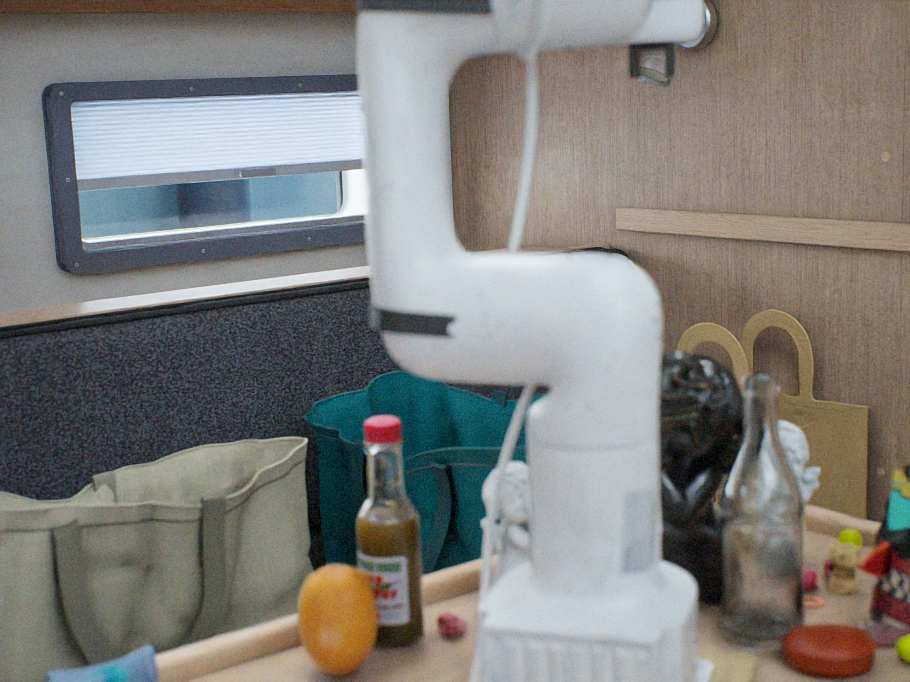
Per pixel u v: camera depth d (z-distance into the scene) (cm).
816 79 174.8
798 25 175.8
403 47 79.4
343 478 157.5
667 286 200.9
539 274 80.5
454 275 82.0
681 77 193.0
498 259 82.5
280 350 167.8
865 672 93.0
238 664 99.1
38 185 194.7
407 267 81.7
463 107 233.4
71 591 116.4
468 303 80.9
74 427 152.5
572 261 80.8
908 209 166.7
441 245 83.1
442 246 83.2
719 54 186.9
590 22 76.5
